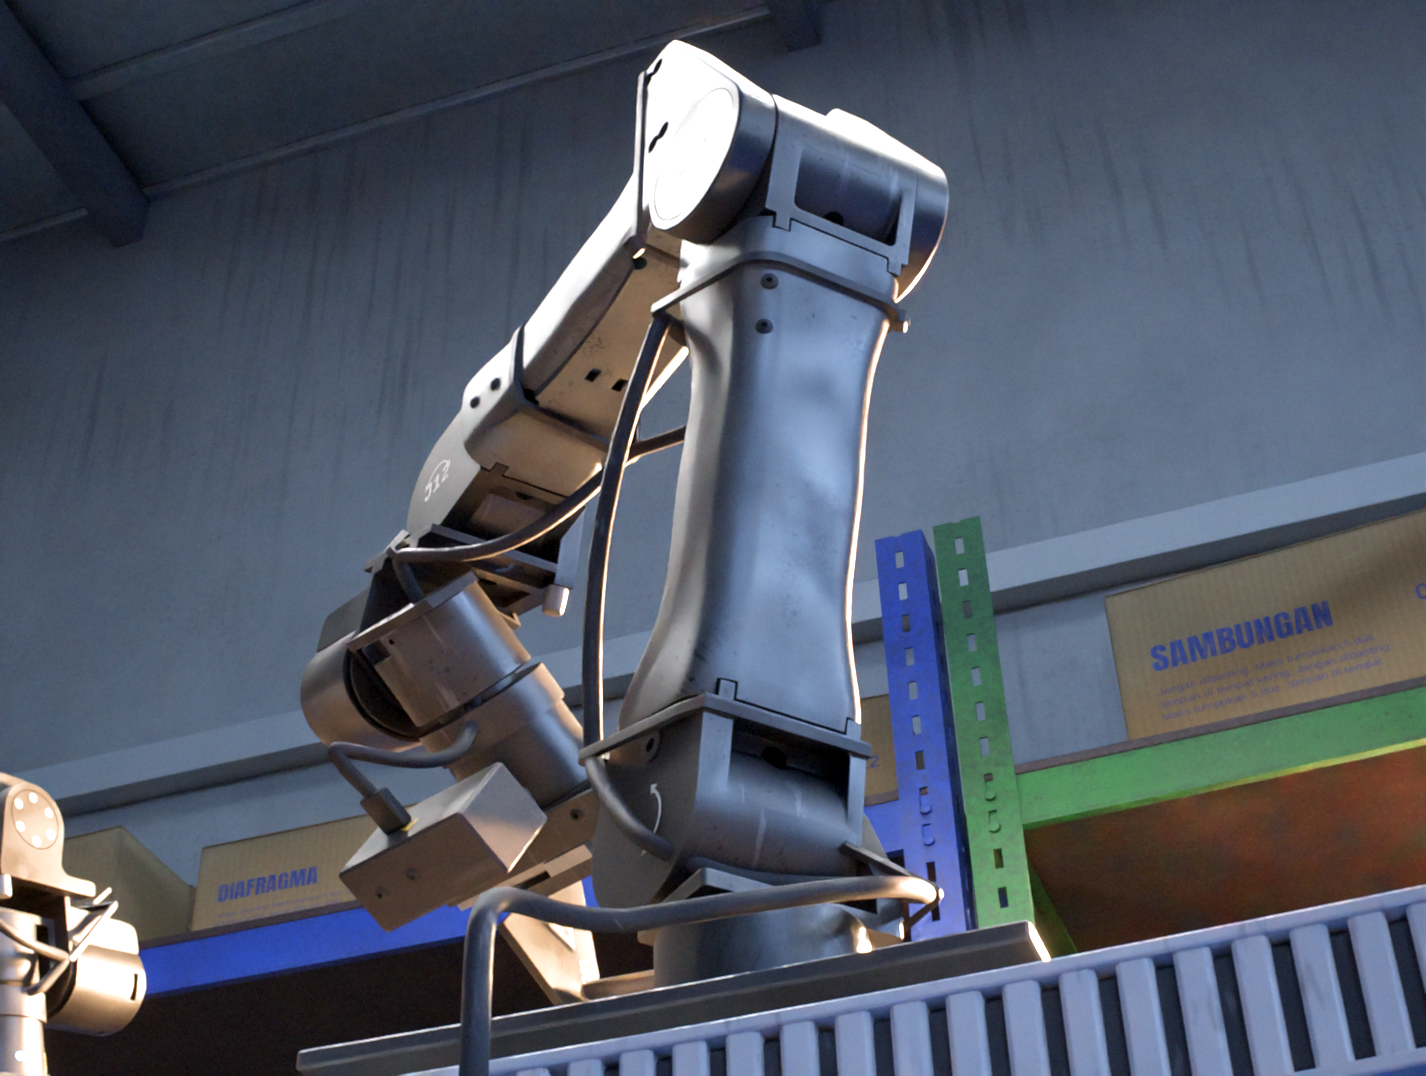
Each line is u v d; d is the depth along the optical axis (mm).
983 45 3383
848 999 534
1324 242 2903
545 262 3389
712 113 852
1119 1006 515
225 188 3797
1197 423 2781
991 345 2980
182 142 3784
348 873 938
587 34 3640
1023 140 3217
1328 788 1950
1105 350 2908
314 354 3431
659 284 939
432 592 1013
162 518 3305
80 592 3261
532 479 1011
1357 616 2014
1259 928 511
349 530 3156
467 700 994
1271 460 2706
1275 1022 496
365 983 2161
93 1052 2262
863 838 734
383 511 3158
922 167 867
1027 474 2818
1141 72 3229
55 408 3563
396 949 2020
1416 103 3010
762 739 739
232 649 3081
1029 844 2002
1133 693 2059
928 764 1956
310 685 1076
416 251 3510
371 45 3646
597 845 752
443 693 994
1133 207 3058
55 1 3561
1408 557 2031
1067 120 3214
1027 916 1828
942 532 2117
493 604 1068
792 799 723
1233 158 3056
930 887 693
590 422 991
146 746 2959
